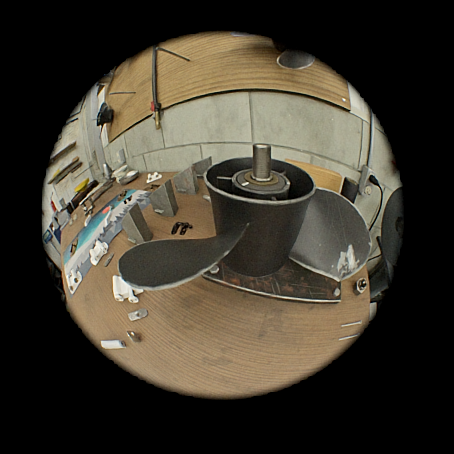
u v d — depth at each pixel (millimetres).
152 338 107
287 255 151
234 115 364
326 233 128
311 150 328
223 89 292
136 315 133
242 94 301
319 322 103
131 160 704
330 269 107
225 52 172
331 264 109
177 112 416
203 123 420
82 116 617
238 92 300
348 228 112
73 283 121
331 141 269
